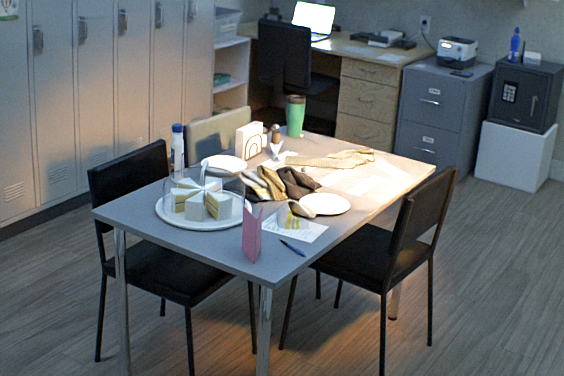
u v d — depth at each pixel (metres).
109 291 3.394
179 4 4.445
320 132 5.704
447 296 3.562
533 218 4.483
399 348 3.136
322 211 2.592
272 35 5.052
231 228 2.427
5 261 3.559
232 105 5.541
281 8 5.936
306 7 5.448
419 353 3.108
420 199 2.627
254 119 5.891
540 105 4.676
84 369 2.838
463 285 3.670
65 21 3.707
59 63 3.753
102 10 3.912
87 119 4.043
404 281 3.675
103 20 3.940
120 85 4.199
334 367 2.985
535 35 4.913
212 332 3.157
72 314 3.189
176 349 3.021
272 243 2.349
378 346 3.142
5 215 3.698
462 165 4.928
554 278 3.784
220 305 3.362
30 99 3.648
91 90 4.010
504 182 4.951
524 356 3.115
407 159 3.136
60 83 3.798
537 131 4.737
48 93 3.744
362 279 2.742
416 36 5.325
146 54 4.317
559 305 3.529
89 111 4.040
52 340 2.994
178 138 2.677
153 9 4.258
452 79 4.691
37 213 3.919
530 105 4.713
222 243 2.326
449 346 3.167
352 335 3.208
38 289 3.351
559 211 4.610
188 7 4.524
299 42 4.947
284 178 2.702
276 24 5.010
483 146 4.958
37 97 3.686
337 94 5.902
